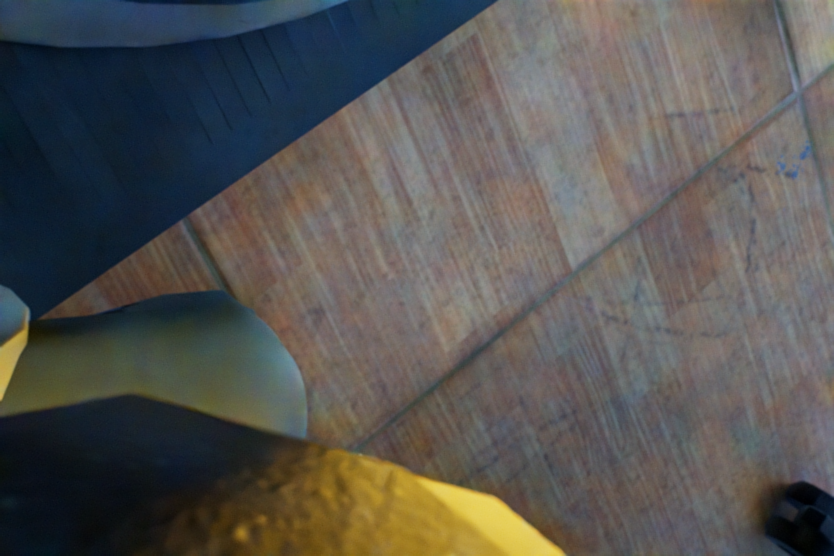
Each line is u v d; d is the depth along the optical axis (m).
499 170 0.788
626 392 0.899
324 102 0.707
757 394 0.977
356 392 0.772
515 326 0.827
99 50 0.631
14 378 0.117
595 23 0.798
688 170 0.876
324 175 0.721
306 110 0.702
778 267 0.952
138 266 0.675
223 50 0.665
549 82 0.791
